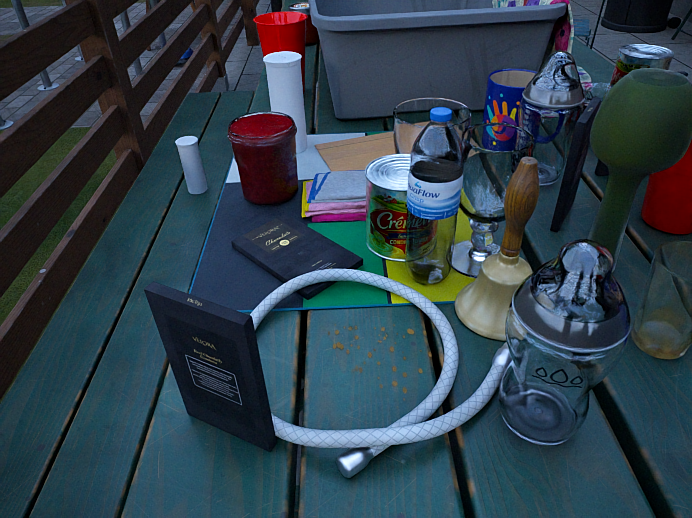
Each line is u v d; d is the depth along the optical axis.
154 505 0.360
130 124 1.718
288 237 0.595
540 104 0.623
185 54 3.567
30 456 0.742
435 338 0.481
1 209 2.150
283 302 0.522
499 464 0.377
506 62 0.834
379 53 0.802
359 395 0.430
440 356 0.462
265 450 0.392
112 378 0.852
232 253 0.590
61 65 3.724
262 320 0.503
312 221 0.636
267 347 0.475
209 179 1.383
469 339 0.475
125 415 0.793
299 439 0.377
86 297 1.015
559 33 0.840
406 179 0.537
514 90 0.706
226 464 0.383
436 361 0.478
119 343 0.914
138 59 3.256
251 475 0.376
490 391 0.413
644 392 0.423
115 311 0.981
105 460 0.734
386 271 0.556
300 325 0.503
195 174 1.290
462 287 0.532
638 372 0.439
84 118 2.913
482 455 0.383
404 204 0.524
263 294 0.532
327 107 0.935
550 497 0.356
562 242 0.589
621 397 0.420
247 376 0.341
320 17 0.759
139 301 1.001
